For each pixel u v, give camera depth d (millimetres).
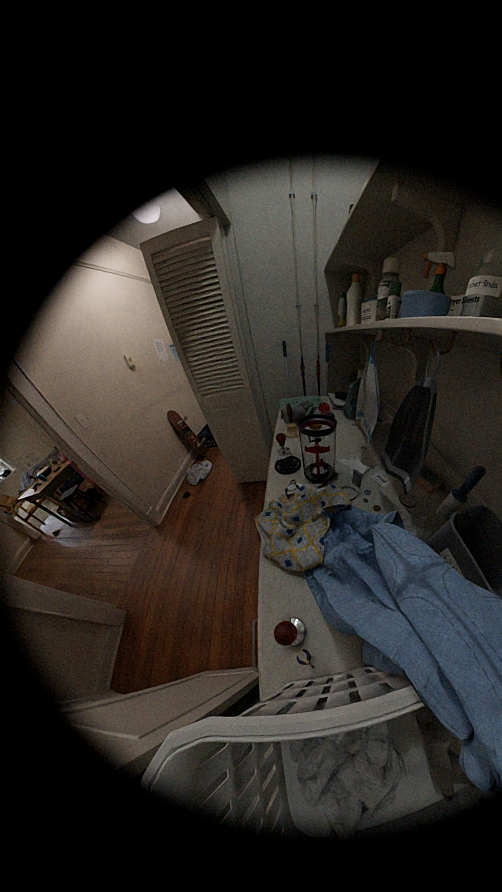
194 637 862
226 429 1320
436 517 489
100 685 467
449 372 449
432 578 135
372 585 181
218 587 1113
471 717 51
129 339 932
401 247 394
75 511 1202
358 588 235
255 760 108
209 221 316
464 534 354
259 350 1036
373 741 133
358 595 220
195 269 481
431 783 105
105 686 492
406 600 135
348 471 626
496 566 270
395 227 282
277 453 704
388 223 269
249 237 481
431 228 249
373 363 412
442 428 549
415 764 132
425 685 78
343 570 255
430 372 534
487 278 117
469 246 199
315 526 397
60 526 1305
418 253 345
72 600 520
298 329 972
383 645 108
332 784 107
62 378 490
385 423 751
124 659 657
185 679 538
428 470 579
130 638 760
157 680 634
